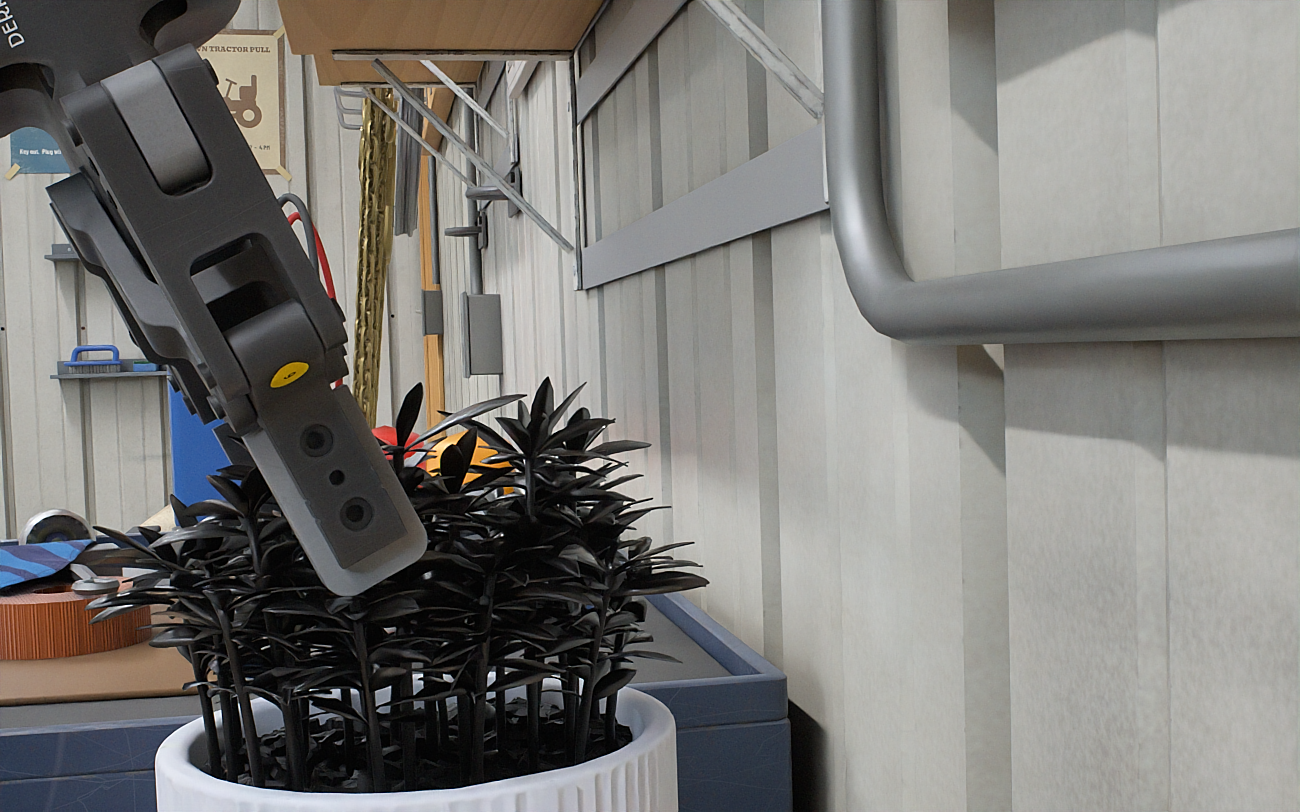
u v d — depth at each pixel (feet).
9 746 1.646
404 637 1.009
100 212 0.967
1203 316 0.852
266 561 1.013
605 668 1.123
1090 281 0.981
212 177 0.849
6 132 1.075
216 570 1.135
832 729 1.820
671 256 2.598
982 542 1.385
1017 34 1.224
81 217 0.965
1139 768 1.072
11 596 2.241
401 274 15.176
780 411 1.998
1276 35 0.873
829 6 1.507
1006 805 1.392
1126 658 1.086
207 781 1.021
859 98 1.500
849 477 1.715
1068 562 1.173
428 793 0.979
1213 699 0.971
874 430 1.622
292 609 0.984
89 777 1.664
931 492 1.461
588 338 3.763
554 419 1.091
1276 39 0.873
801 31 1.829
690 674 1.993
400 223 8.050
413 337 15.221
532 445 1.092
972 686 1.395
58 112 0.943
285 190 14.926
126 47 0.927
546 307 4.644
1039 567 1.226
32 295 14.517
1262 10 0.885
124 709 1.886
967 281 1.201
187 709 1.877
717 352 2.352
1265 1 0.882
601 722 1.222
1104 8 1.077
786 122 1.911
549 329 4.589
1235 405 0.933
